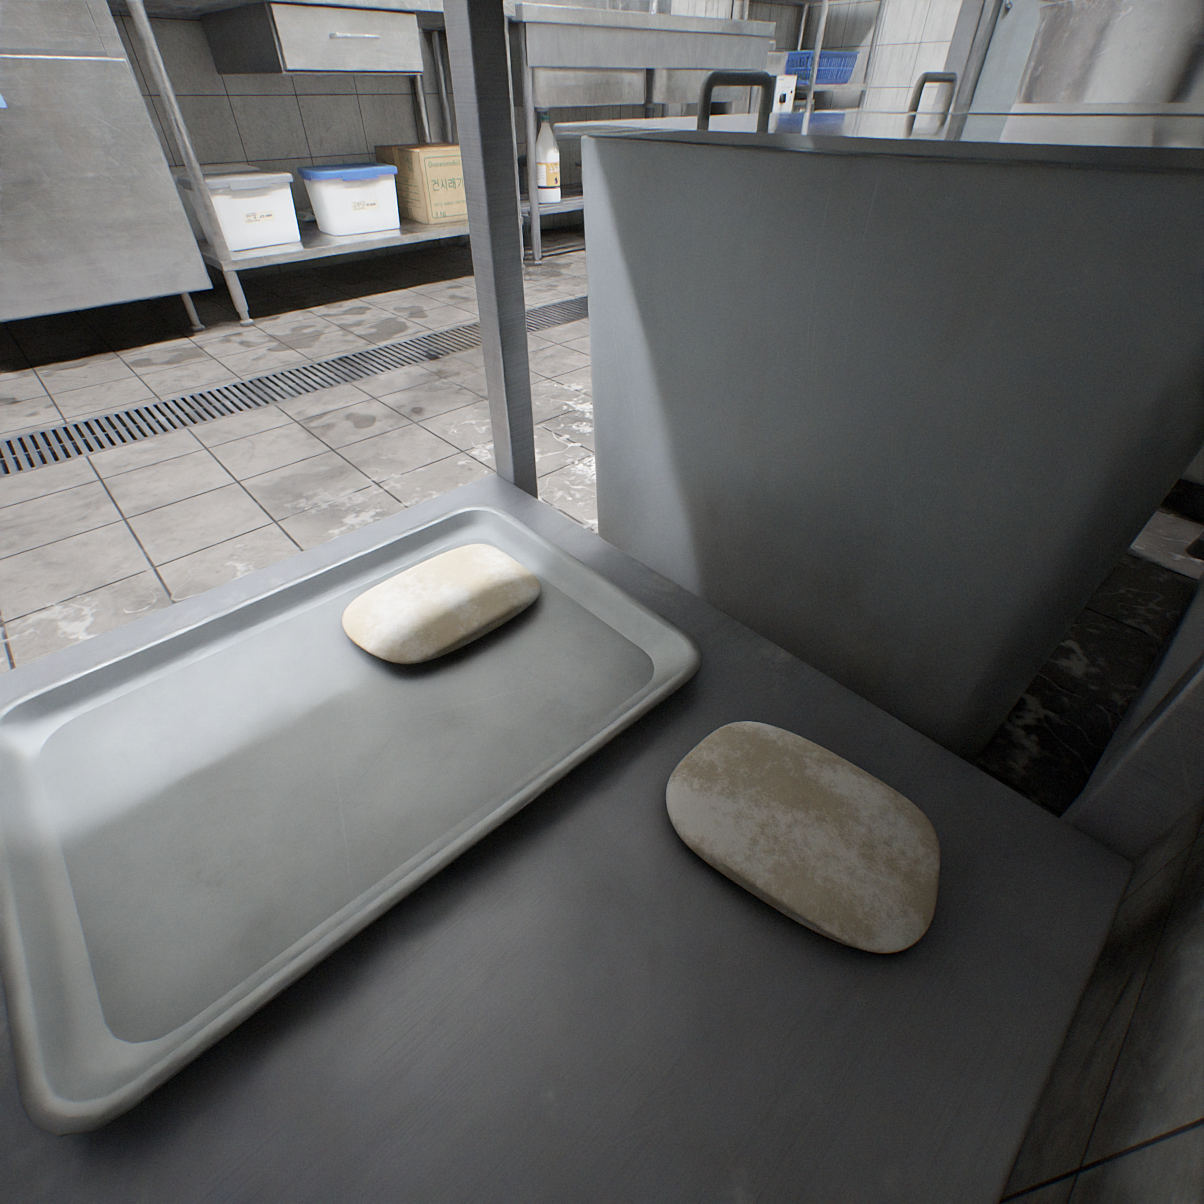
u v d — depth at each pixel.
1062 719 0.768
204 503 1.183
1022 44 3.370
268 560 1.039
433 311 2.178
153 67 1.645
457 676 0.494
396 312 2.173
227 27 1.981
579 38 2.353
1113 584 0.973
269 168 2.457
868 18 3.746
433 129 2.793
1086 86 1.006
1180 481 1.221
